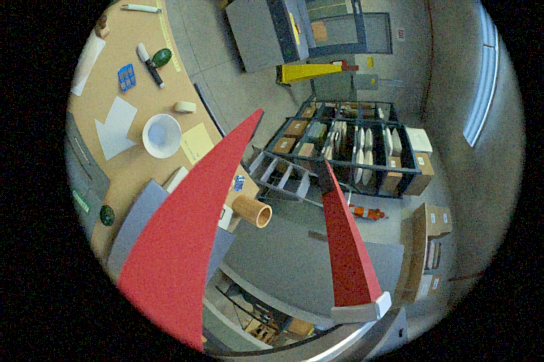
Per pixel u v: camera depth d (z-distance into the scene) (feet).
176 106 0.741
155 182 0.570
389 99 8.952
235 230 4.626
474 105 1.859
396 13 4.521
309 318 1.635
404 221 3.572
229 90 4.288
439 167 4.437
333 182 0.304
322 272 2.891
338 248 0.188
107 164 0.279
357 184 5.619
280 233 4.315
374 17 5.662
